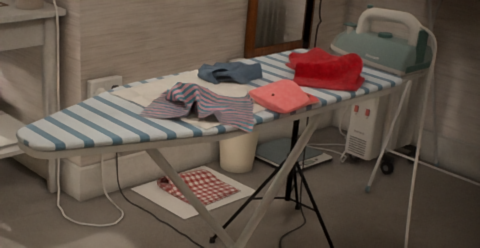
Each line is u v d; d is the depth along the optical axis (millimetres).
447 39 3432
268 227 2959
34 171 3330
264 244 2836
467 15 3333
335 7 3747
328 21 3750
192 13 3158
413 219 3077
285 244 2843
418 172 3515
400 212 3129
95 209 3033
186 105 1552
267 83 1751
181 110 1547
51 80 2950
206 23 3228
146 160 3251
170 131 1447
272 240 2866
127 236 2845
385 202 3209
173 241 2826
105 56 2945
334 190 3295
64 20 2894
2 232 2831
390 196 3265
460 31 3375
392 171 3456
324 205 3157
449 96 3491
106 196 3144
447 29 3421
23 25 2806
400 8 3578
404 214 3114
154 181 3286
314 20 3678
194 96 1564
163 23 3076
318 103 1645
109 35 2923
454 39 3406
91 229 2882
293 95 1581
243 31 3389
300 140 1847
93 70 2931
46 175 3254
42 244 2763
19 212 2981
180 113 1530
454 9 3373
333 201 3196
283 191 3263
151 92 1650
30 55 3154
